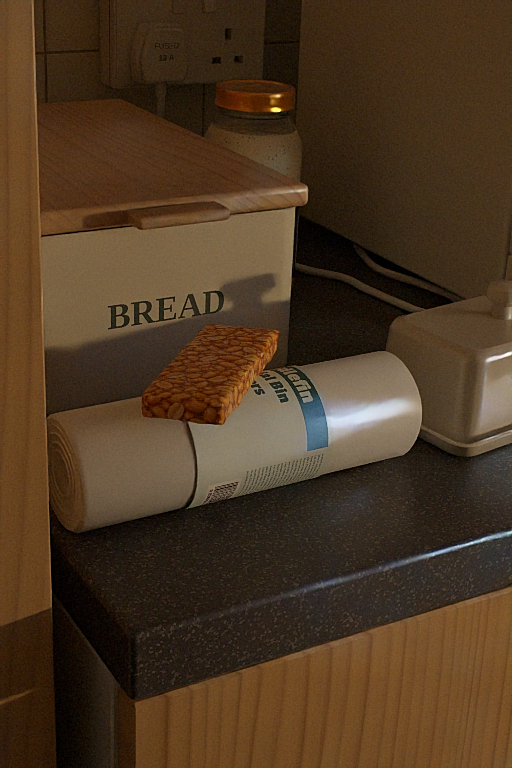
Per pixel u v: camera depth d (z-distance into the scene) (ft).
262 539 2.073
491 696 2.306
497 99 2.855
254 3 3.582
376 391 2.237
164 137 2.894
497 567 2.157
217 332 2.291
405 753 2.243
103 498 1.985
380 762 2.218
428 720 2.241
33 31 1.541
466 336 2.419
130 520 2.095
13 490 1.771
